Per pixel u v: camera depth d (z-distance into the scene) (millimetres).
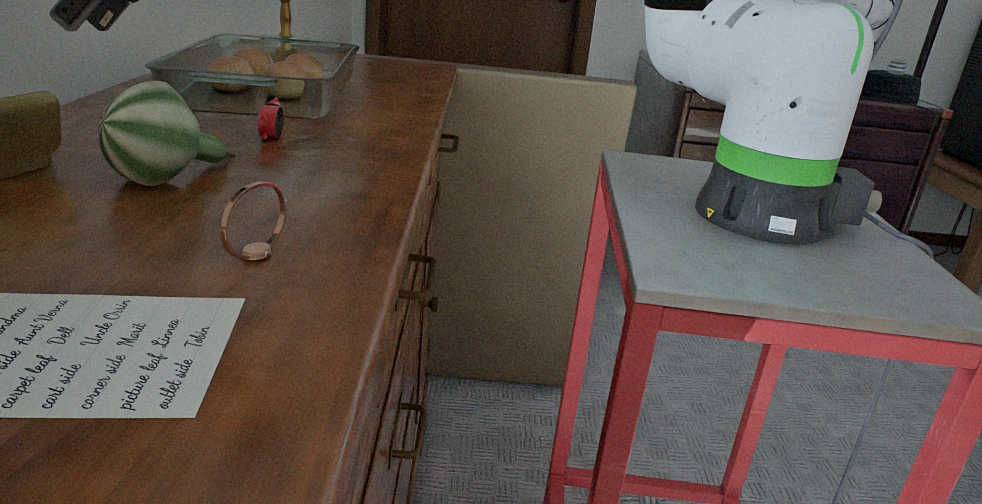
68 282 455
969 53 2781
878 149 2228
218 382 374
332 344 420
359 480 566
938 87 2911
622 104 1438
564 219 1586
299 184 671
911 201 2295
